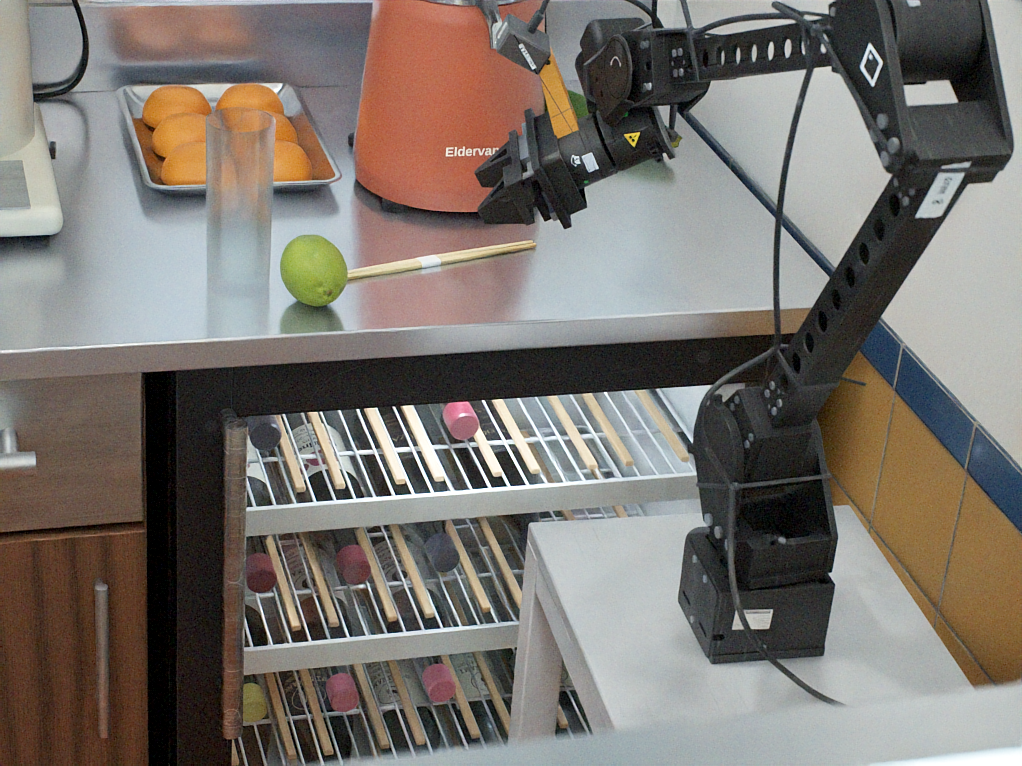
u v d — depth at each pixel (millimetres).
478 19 1976
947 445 1855
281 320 1838
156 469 2042
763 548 1581
